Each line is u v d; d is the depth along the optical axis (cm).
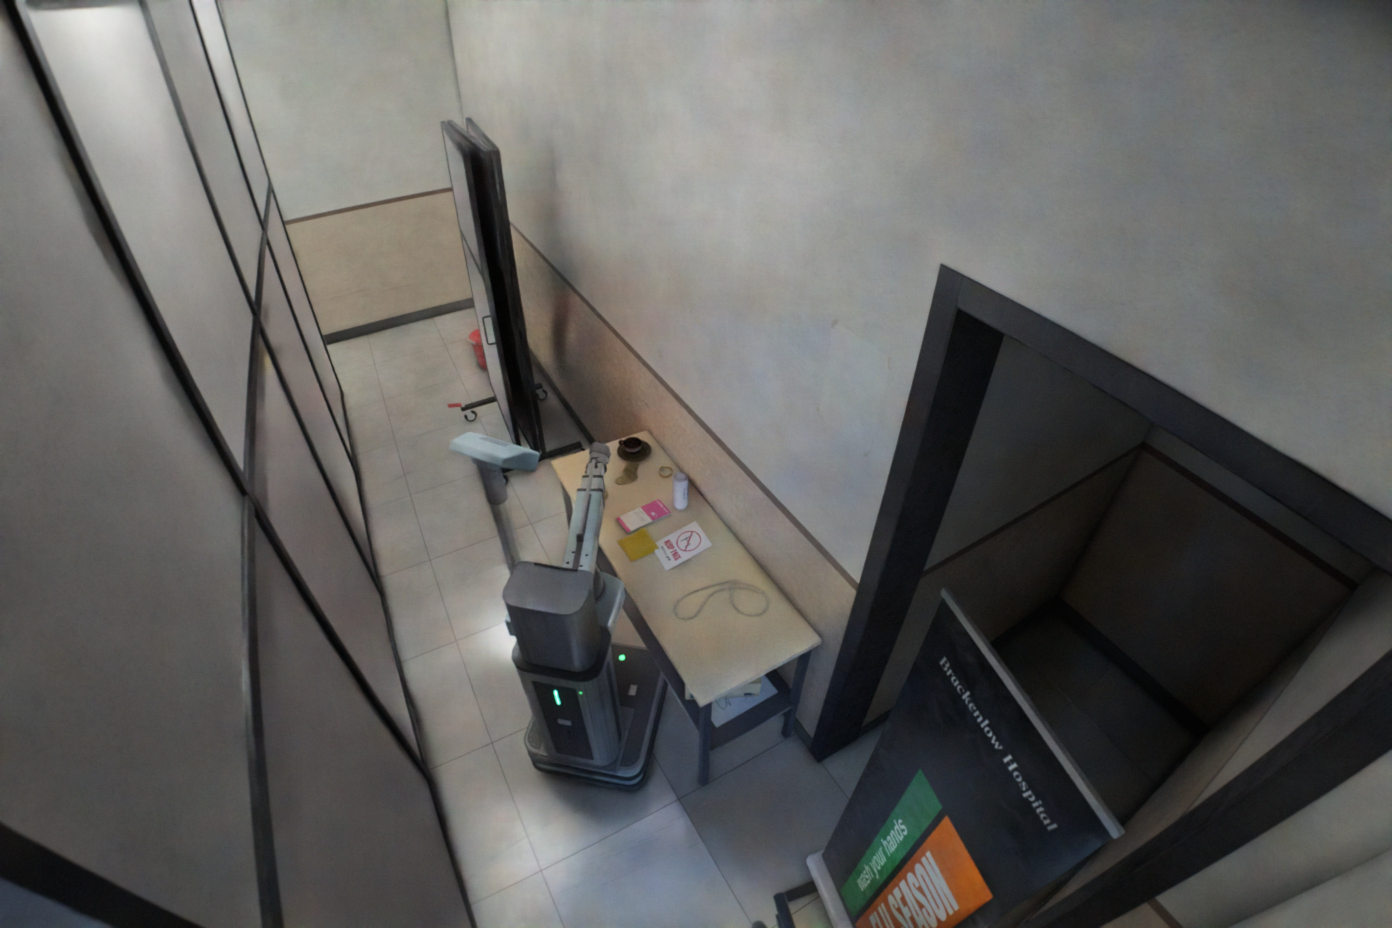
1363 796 79.1
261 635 120.5
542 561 343.4
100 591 67.3
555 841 231.0
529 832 233.1
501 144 399.1
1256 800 94.9
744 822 239.4
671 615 229.5
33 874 39.7
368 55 418.7
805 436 193.0
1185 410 91.2
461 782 247.1
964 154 112.7
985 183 111.0
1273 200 71.8
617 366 326.0
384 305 532.7
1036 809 101.2
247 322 200.3
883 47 119.5
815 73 138.7
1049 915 166.0
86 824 49.9
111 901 47.0
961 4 101.2
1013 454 183.1
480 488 387.2
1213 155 76.4
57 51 89.7
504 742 262.2
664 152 213.0
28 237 70.8
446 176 499.5
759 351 200.8
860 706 241.7
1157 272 89.0
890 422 156.8
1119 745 261.4
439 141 480.7
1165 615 263.8
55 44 89.2
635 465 293.0
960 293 124.4
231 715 92.2
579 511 222.1
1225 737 188.5
